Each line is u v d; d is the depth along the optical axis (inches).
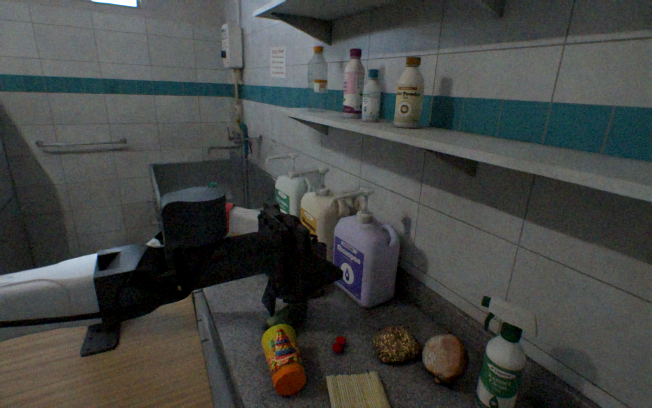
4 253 73.07
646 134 20.30
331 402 26.13
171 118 98.59
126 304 13.58
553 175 17.79
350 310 37.61
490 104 28.89
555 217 25.40
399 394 27.49
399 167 40.01
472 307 33.16
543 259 26.56
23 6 76.79
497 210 29.53
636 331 21.90
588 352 24.54
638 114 20.51
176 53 94.63
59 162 88.14
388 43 39.07
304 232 16.00
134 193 99.19
